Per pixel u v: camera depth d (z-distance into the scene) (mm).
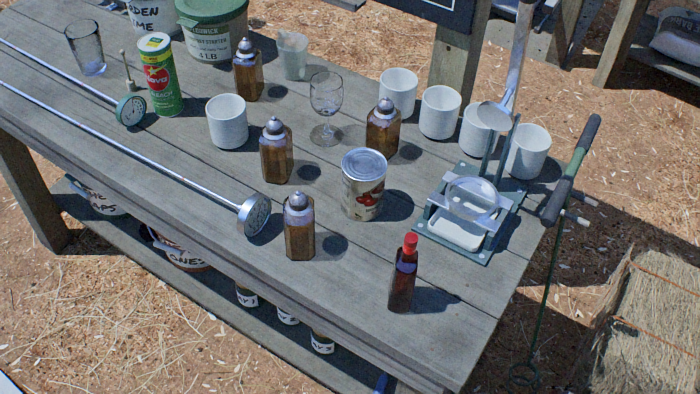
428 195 1146
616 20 2489
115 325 1881
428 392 995
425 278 1021
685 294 1583
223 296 1741
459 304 987
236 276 1138
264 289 1101
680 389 1400
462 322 965
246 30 1405
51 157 1337
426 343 939
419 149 1229
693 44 2545
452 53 1302
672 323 1523
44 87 1351
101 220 1919
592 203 1160
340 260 1043
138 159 1197
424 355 925
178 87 1255
